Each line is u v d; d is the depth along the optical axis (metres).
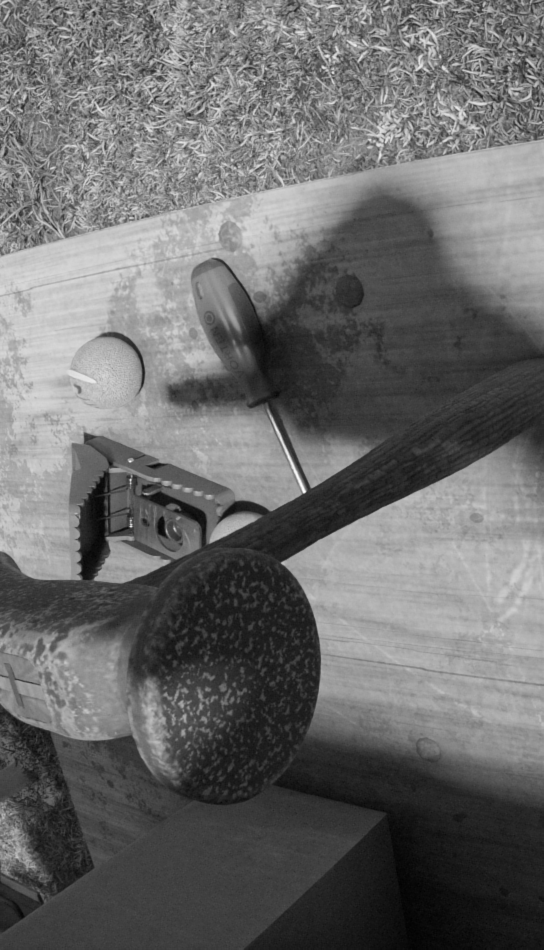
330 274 0.472
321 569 0.536
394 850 0.571
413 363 0.459
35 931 0.477
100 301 0.577
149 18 1.199
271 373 0.514
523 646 0.470
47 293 0.605
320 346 0.490
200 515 0.570
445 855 0.546
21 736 1.989
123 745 0.710
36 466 0.667
